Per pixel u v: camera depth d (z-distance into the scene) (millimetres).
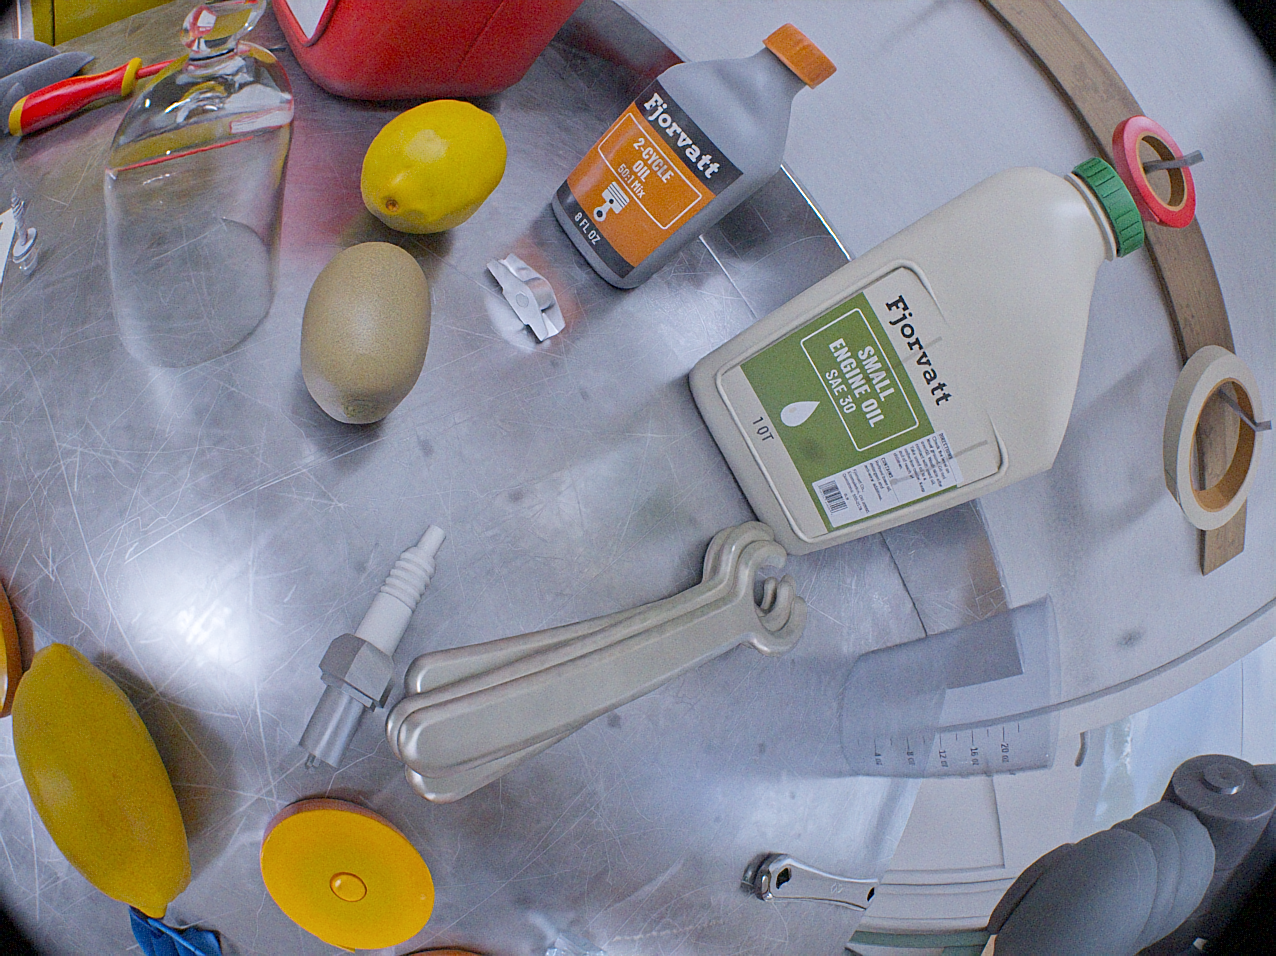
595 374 210
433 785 109
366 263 108
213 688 87
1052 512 252
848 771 227
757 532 215
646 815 150
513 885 112
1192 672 151
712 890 150
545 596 161
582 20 262
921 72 181
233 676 92
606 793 145
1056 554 259
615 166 194
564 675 134
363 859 83
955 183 209
